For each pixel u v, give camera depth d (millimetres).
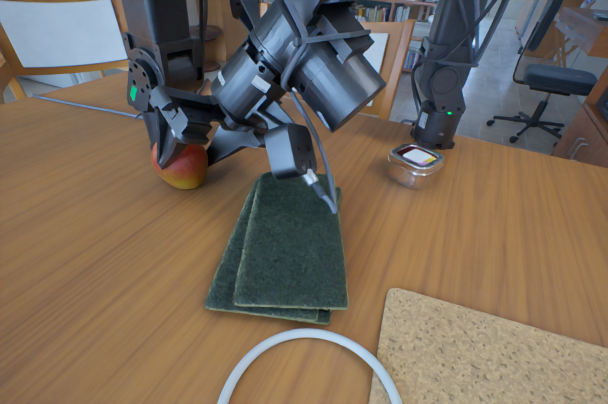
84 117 508
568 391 205
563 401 200
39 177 371
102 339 221
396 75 808
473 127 2494
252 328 233
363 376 210
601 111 1628
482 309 257
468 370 213
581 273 293
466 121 2586
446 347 225
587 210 374
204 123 265
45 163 395
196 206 343
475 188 399
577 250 318
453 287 273
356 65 243
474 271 289
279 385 203
